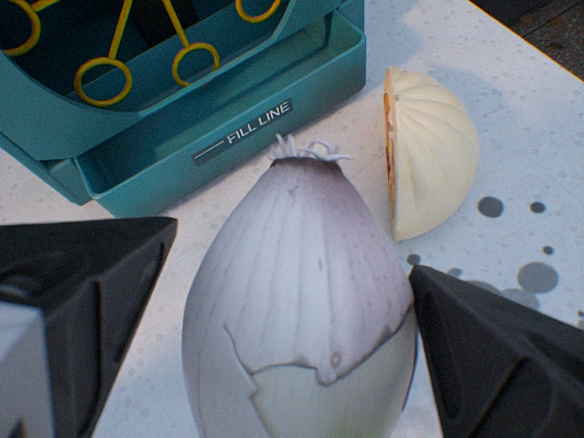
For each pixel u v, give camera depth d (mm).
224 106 309
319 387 87
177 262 272
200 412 98
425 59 313
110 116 249
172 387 238
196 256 272
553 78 288
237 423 91
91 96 292
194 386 98
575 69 1170
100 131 254
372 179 276
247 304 90
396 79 230
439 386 87
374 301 91
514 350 66
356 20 298
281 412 88
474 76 299
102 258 67
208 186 294
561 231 242
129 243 78
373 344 89
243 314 90
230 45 322
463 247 247
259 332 87
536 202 251
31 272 60
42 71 353
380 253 99
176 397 235
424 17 332
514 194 256
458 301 85
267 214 97
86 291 57
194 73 323
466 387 77
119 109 312
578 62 1179
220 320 92
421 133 212
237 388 89
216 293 95
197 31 298
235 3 298
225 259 97
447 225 254
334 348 86
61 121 235
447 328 88
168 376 241
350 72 275
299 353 86
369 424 93
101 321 64
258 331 88
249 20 285
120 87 299
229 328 90
